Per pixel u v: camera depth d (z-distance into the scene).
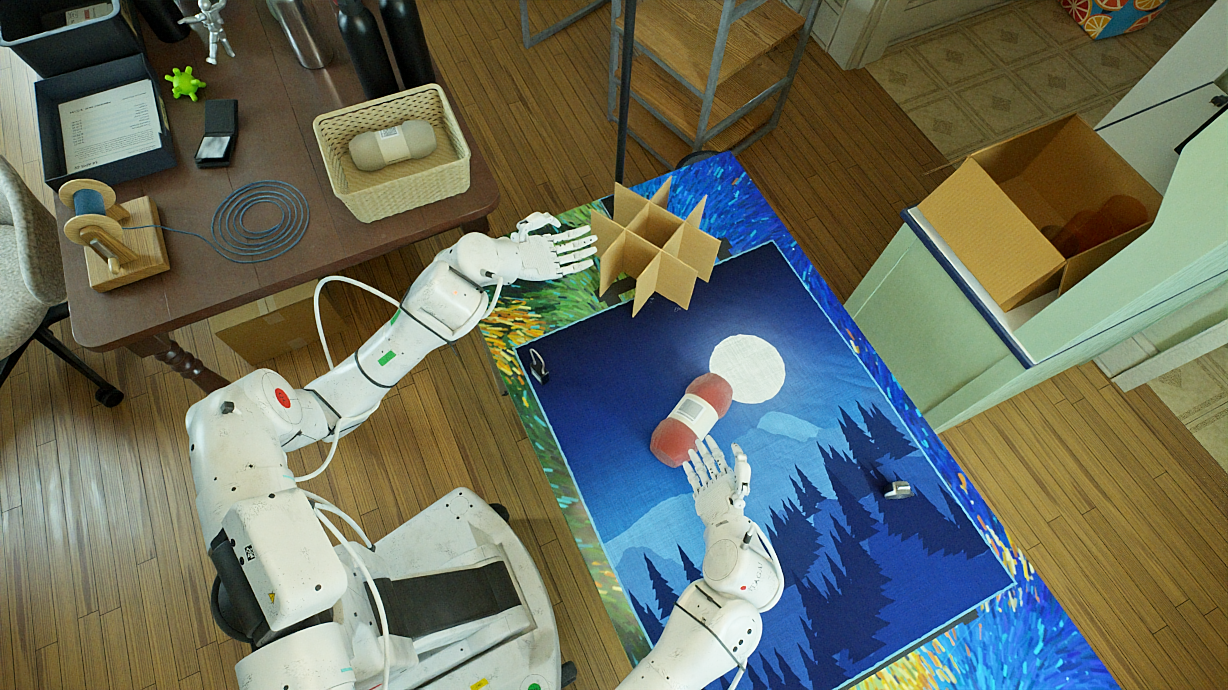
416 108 1.524
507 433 2.049
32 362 2.133
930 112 2.660
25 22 1.640
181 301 1.375
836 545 1.162
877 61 2.783
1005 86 2.729
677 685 0.828
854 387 1.293
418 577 1.219
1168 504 1.979
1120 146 1.488
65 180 1.446
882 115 2.650
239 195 1.497
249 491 0.699
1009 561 1.154
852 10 2.581
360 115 1.483
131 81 1.640
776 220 1.468
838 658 1.083
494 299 0.956
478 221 1.604
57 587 1.838
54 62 1.567
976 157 1.244
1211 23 1.553
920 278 1.460
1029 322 1.227
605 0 2.898
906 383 1.656
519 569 1.567
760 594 0.879
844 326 1.353
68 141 1.548
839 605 1.117
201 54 1.690
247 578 0.614
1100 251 1.146
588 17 2.879
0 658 1.759
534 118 2.619
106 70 1.601
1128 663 1.788
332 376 1.030
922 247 1.416
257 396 0.779
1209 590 1.873
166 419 2.055
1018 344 1.267
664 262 1.273
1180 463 2.035
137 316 1.359
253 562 0.606
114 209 1.396
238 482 0.700
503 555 1.602
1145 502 1.981
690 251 1.343
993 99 2.696
